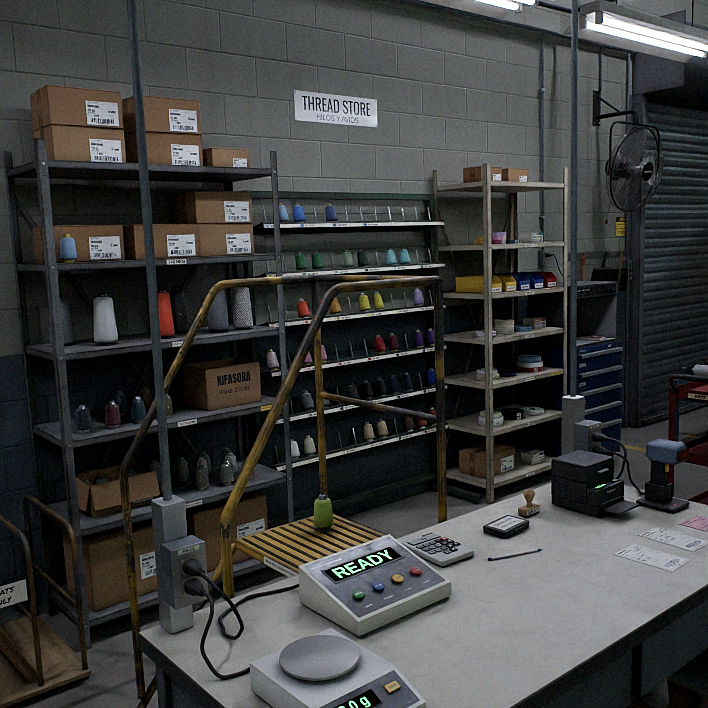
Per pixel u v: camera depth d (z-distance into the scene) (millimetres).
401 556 1653
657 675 1532
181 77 3797
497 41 5213
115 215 3647
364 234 4623
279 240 3686
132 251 3380
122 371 3736
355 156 4528
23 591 2824
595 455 2116
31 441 3469
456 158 5062
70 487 3148
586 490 2029
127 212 3683
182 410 3663
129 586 2187
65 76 3447
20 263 3373
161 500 1478
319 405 2557
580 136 5892
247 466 1737
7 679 2956
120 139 3267
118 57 3591
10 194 3323
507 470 5114
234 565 3766
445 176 5012
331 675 1200
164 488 1471
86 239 3231
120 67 3601
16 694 2853
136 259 3363
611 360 5496
